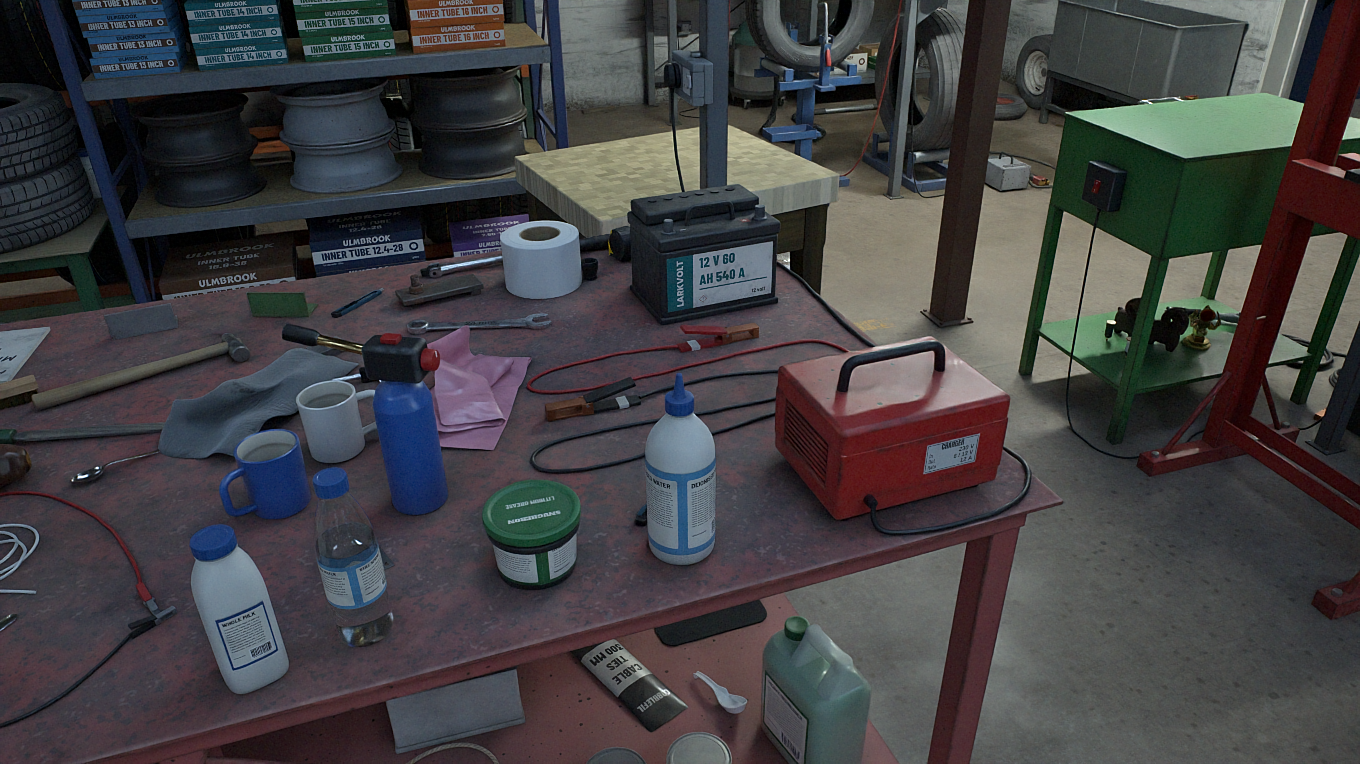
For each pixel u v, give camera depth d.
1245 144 2.602
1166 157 2.563
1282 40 5.014
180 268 3.288
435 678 1.084
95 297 2.988
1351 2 2.218
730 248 1.740
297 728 1.811
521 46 3.169
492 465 1.375
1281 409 3.126
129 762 0.992
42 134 2.860
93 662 1.052
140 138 3.641
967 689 1.481
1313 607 2.330
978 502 1.283
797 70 4.700
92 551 1.218
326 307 1.845
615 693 1.867
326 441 1.360
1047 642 2.247
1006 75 7.201
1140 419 3.086
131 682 1.026
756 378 1.582
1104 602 2.359
